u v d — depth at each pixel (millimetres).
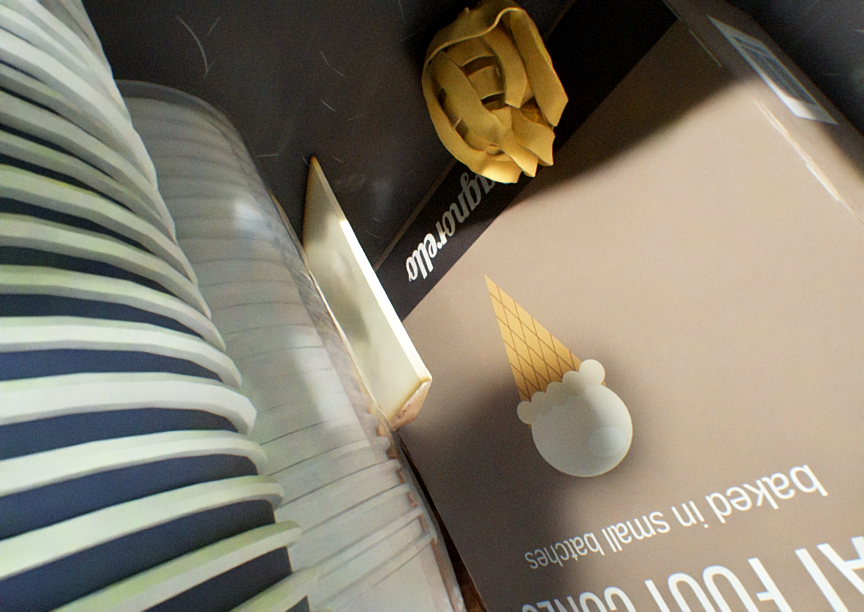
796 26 310
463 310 307
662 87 204
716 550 222
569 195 242
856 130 289
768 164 183
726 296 201
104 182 67
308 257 291
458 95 184
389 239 341
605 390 247
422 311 334
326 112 214
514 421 294
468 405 319
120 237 67
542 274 261
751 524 210
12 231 51
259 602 51
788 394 192
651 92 207
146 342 57
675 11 196
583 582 279
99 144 70
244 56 173
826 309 178
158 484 51
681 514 231
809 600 199
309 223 264
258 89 188
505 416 298
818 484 190
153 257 67
